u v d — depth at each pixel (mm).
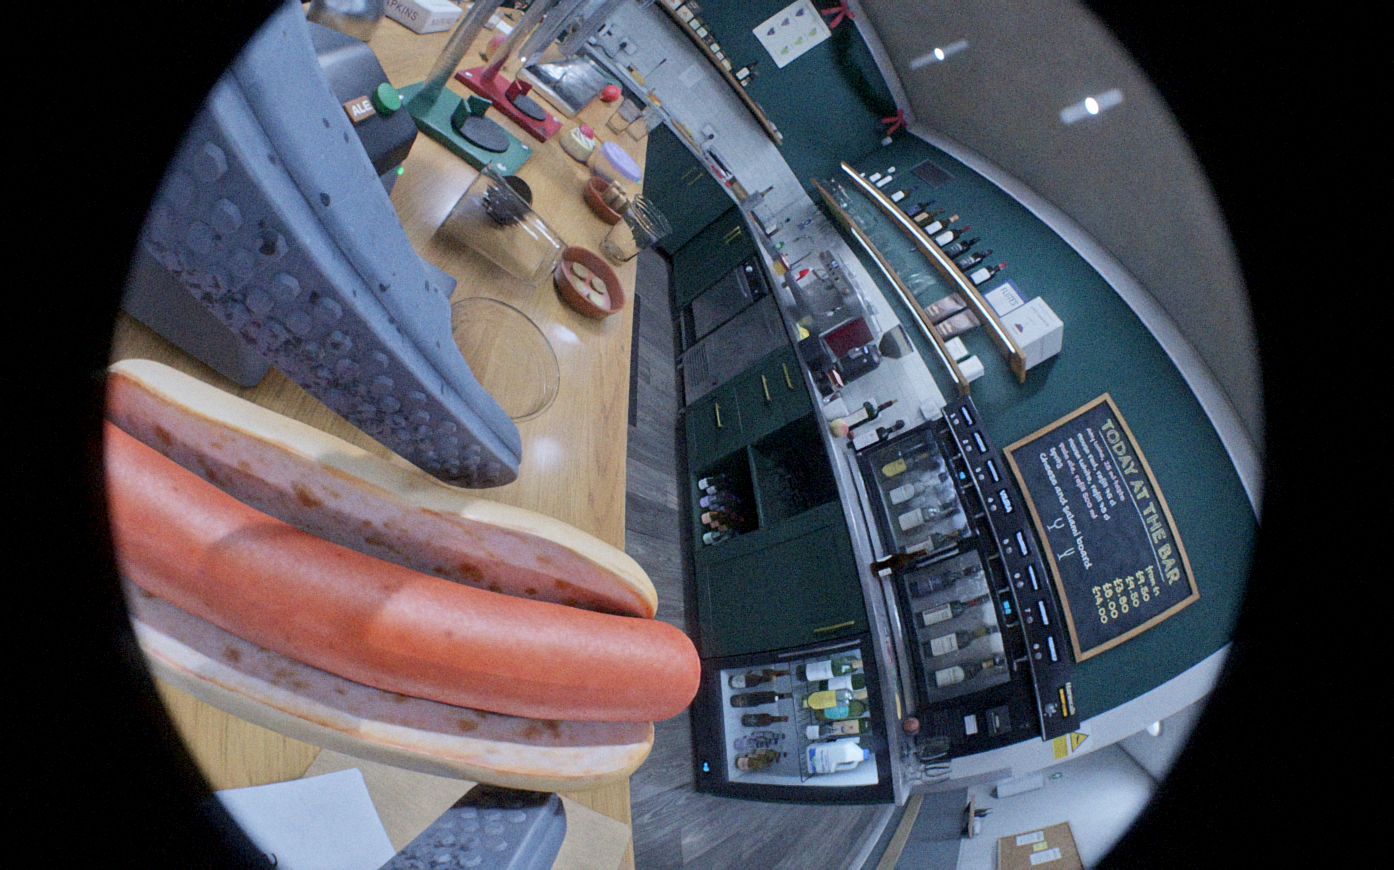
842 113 2619
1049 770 1735
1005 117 1330
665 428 2252
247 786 58
